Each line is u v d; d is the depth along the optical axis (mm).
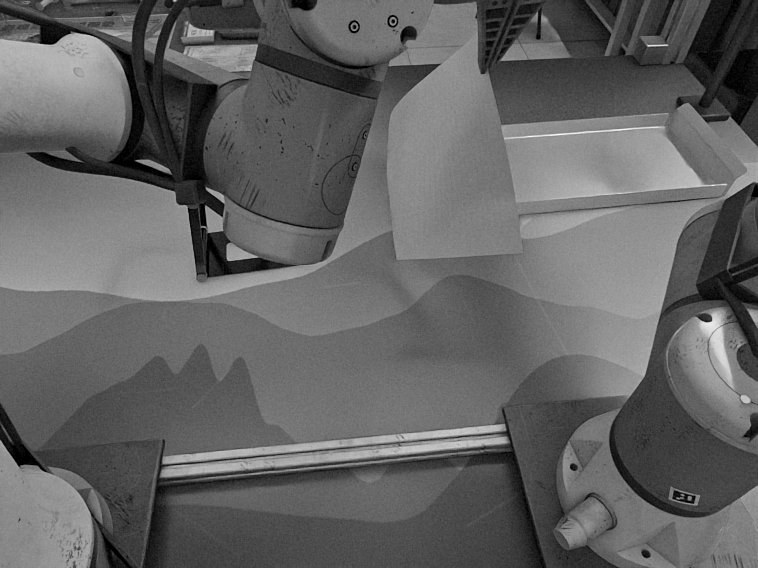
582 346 590
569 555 432
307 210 264
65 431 522
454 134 583
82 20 1357
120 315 611
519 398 549
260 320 609
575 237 697
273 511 477
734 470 312
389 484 493
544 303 628
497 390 555
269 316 612
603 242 692
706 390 296
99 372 564
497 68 967
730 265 372
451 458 509
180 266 659
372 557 454
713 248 378
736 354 309
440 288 641
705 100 863
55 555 222
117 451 483
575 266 665
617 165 791
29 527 210
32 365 569
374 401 546
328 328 603
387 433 524
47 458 478
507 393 553
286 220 263
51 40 299
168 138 269
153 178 275
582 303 628
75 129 258
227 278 648
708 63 2168
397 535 465
